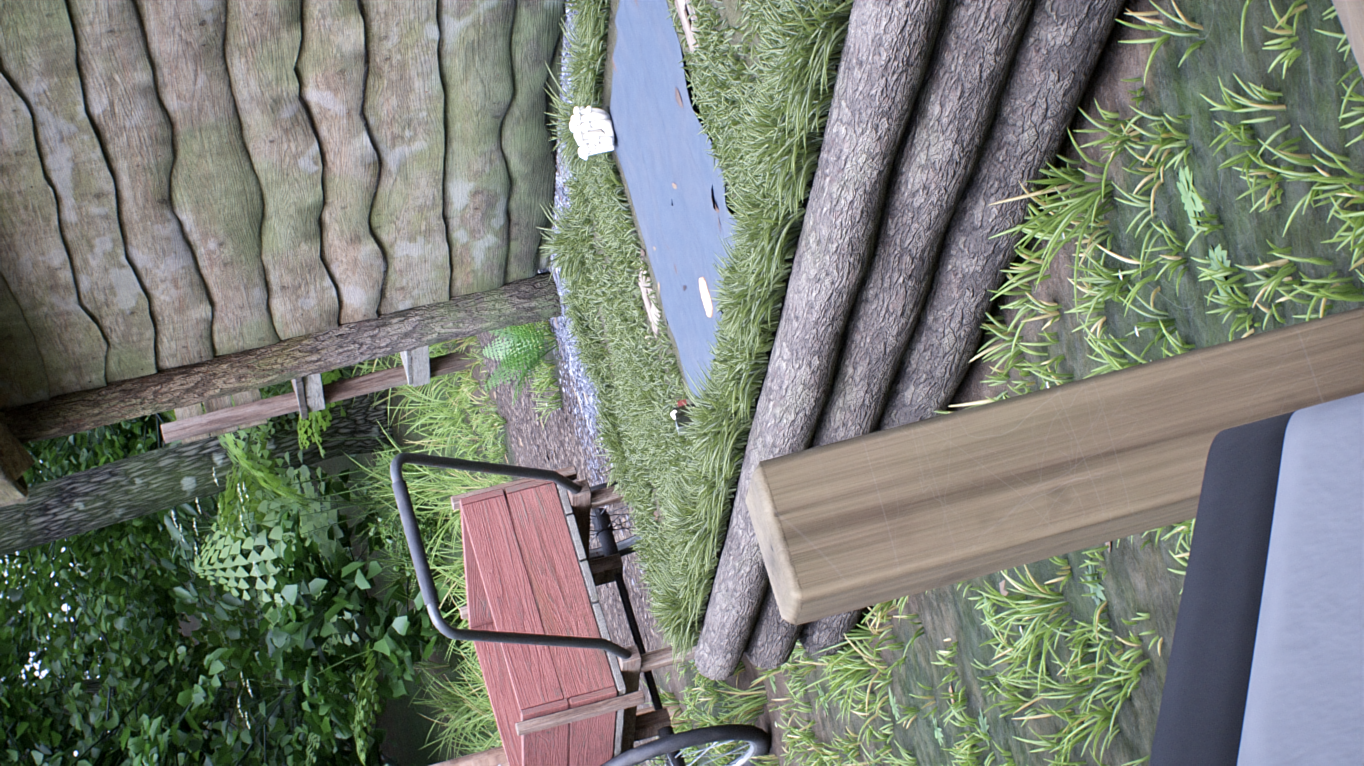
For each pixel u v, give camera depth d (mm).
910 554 775
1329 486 54
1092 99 3759
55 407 9437
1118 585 4181
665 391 5433
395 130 8359
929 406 4707
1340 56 2930
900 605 5551
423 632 16335
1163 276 3659
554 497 7285
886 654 5899
